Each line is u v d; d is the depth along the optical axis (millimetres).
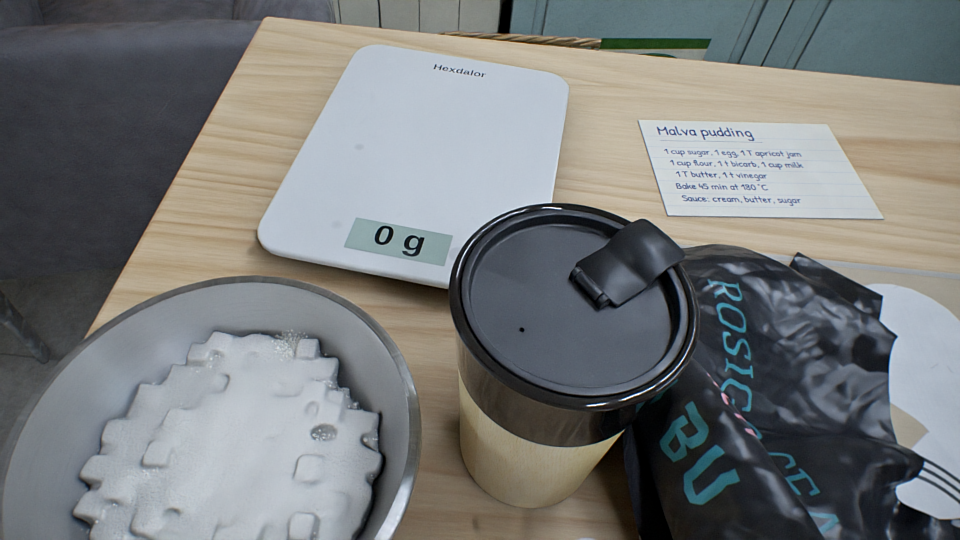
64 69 809
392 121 435
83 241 1034
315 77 491
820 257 401
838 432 318
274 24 534
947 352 358
